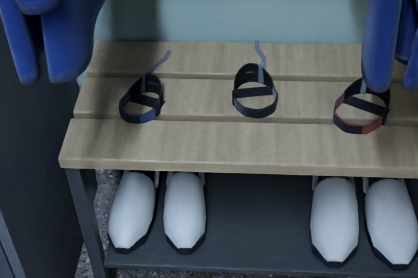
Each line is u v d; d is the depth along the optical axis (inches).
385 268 53.03
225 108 48.54
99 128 47.53
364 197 57.37
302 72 51.08
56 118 53.24
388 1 28.20
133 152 45.76
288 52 52.85
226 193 59.01
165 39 55.35
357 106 48.08
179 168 45.42
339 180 55.30
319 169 44.54
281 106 48.48
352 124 45.71
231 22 53.76
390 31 29.07
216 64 52.11
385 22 28.82
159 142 46.34
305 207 57.61
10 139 43.78
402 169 43.99
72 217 58.39
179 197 55.07
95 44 54.45
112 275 59.79
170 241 54.66
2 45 42.06
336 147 45.43
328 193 54.58
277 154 45.16
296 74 50.95
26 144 46.73
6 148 43.14
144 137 46.74
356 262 53.52
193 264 53.91
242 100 49.08
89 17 35.07
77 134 47.18
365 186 57.08
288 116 47.75
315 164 44.41
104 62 52.76
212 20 53.76
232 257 54.26
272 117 47.85
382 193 54.41
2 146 42.48
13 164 44.41
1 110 42.17
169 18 53.92
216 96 49.49
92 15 35.93
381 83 30.73
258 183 59.70
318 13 52.62
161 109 48.70
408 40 31.63
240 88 50.02
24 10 28.54
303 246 54.77
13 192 44.54
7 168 43.40
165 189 59.58
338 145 45.56
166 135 46.80
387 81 30.75
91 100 49.65
